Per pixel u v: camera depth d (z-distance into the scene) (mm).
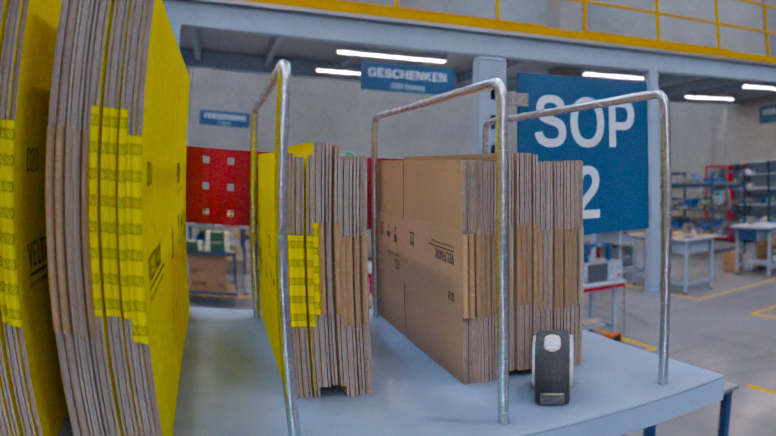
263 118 16041
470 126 19101
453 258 586
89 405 262
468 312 557
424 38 7347
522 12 20779
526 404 488
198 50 7980
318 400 462
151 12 340
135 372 285
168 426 316
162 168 442
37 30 318
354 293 513
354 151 17171
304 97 16743
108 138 313
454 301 576
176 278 534
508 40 7901
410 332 692
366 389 495
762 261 9222
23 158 292
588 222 1104
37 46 320
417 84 7276
